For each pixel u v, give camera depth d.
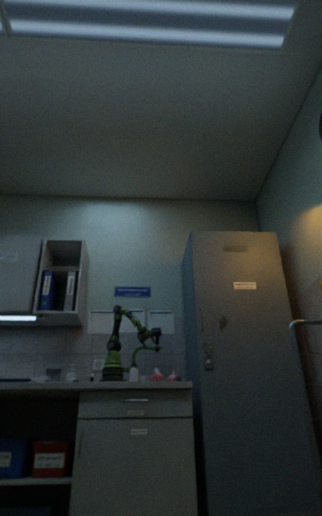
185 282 2.818
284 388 2.131
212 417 2.030
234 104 2.462
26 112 2.494
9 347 2.656
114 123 2.590
